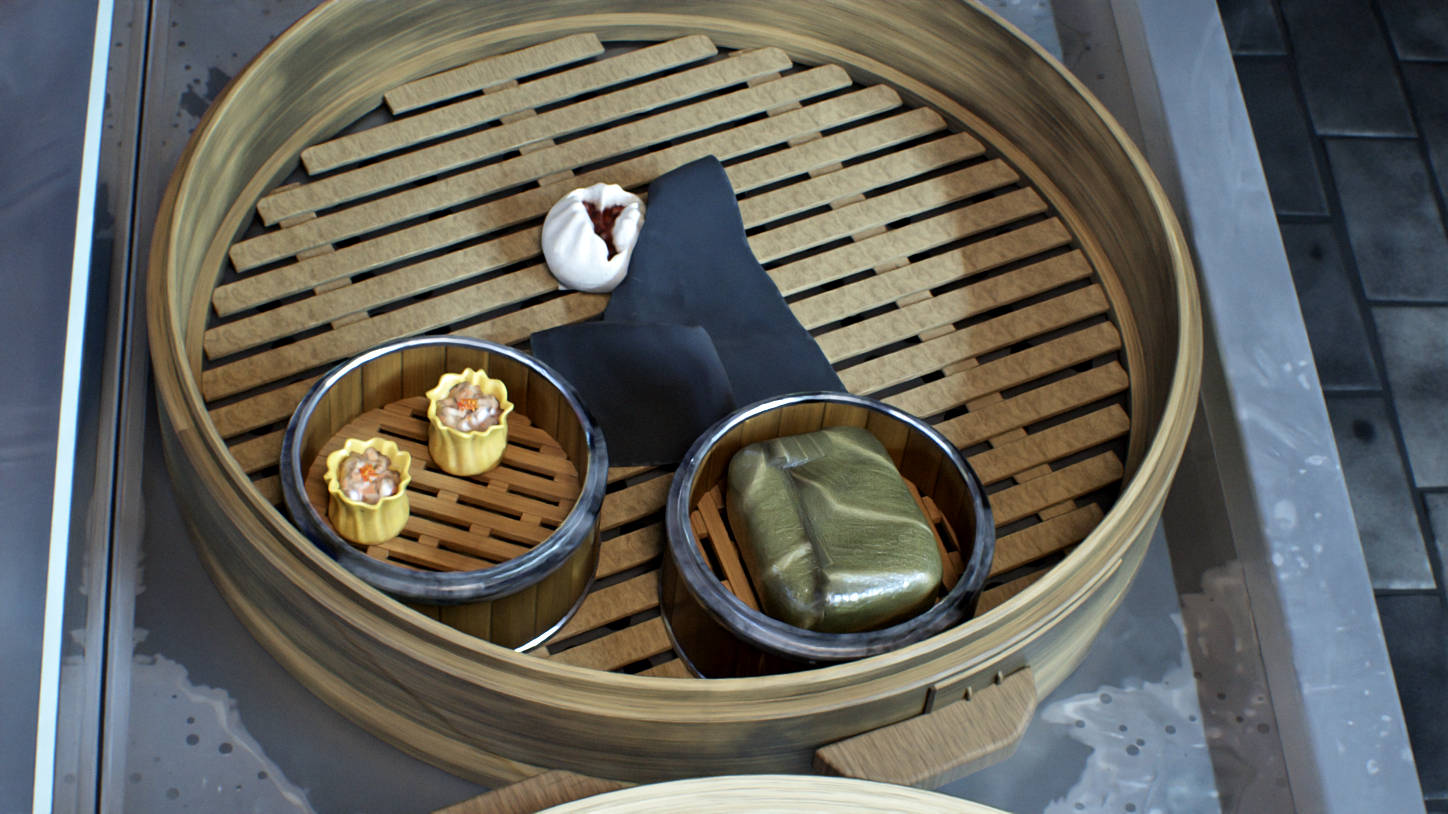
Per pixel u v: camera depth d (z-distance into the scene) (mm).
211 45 1352
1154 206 1221
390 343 1146
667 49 1352
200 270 1232
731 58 1352
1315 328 2435
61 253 1264
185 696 1127
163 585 1159
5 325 1236
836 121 1332
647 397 1199
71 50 1343
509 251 1265
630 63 1344
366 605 1066
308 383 1209
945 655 1079
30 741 1107
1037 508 1202
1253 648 1187
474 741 1088
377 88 1313
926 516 1162
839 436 1133
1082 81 1388
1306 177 2548
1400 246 2505
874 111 1339
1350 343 2428
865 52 1350
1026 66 1285
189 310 1215
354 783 1109
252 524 1088
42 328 1237
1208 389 1261
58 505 1016
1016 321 1265
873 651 1081
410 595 1080
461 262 1258
